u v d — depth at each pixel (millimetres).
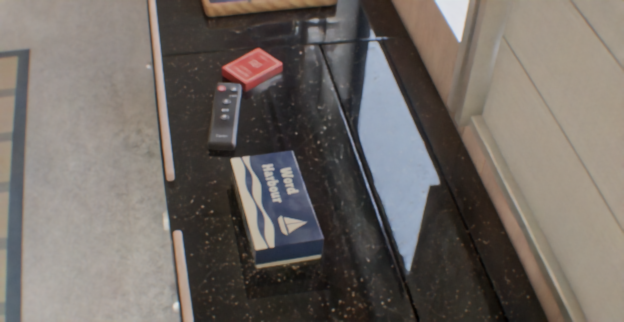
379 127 1436
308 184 1323
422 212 1293
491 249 1245
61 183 2467
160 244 2319
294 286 1171
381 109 1472
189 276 1171
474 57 1210
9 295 2139
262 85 1501
